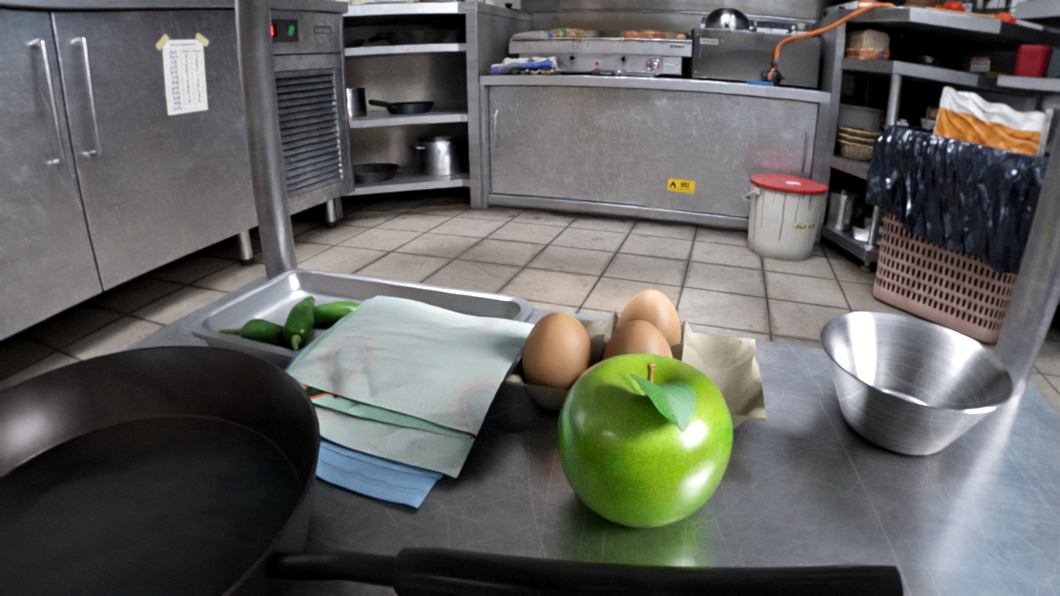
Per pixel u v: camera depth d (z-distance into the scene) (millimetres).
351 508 256
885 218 1462
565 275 1730
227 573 208
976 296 1266
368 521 248
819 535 232
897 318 338
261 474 269
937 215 1270
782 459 285
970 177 1163
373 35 2628
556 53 2373
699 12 2496
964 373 298
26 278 1036
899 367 334
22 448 257
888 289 1507
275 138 477
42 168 1034
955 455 274
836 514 244
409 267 1805
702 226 2256
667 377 248
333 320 425
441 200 2676
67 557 202
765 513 249
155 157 1345
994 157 1099
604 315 1460
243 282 1698
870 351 340
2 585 184
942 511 235
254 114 459
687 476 213
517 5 2770
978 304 1249
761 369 374
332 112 2035
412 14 2172
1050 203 280
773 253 1873
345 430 298
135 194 1304
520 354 398
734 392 323
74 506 232
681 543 235
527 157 2404
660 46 2196
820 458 283
